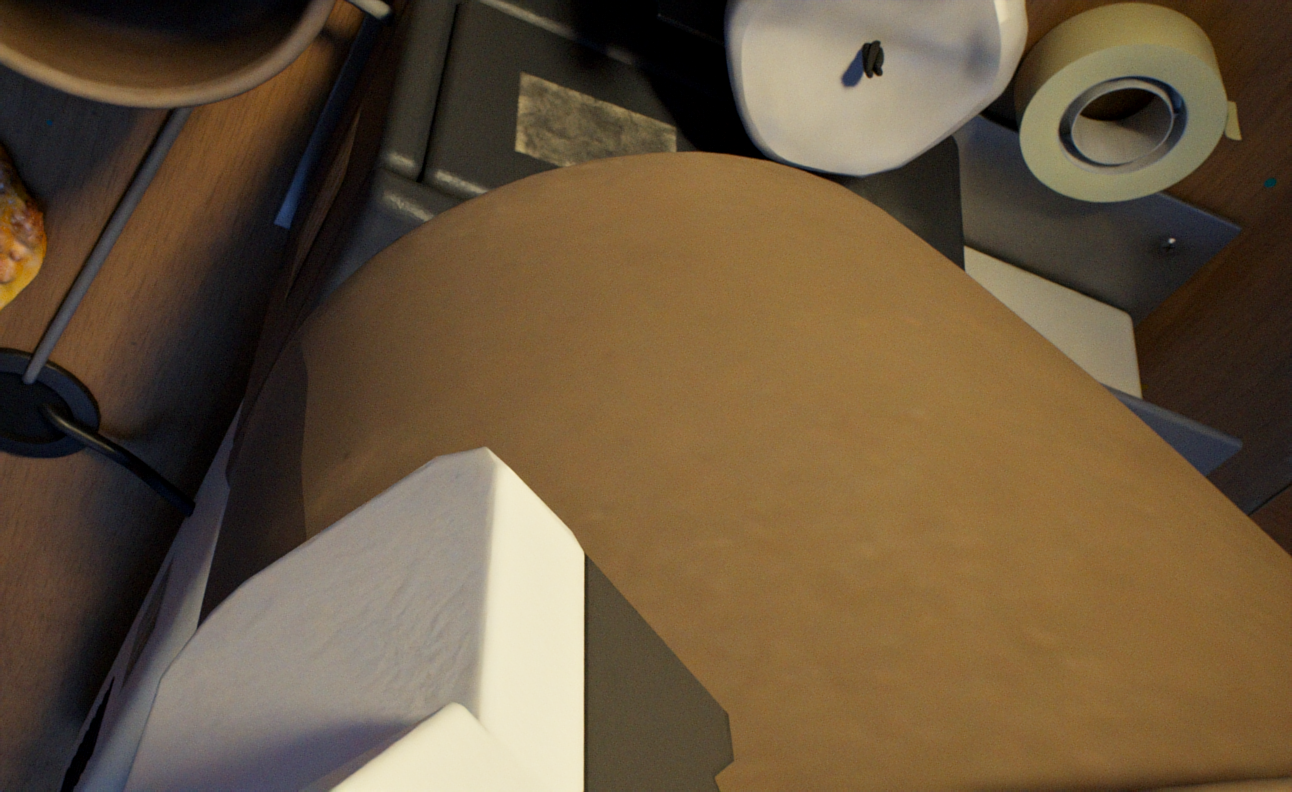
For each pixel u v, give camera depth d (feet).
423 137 1.434
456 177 1.423
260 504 0.408
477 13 1.541
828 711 0.271
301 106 1.830
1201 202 1.777
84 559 2.559
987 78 1.404
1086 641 0.284
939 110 1.438
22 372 2.219
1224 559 0.323
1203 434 1.773
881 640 0.283
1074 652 0.281
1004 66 1.391
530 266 0.402
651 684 0.211
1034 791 0.252
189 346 2.155
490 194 0.441
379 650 0.196
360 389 0.401
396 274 0.433
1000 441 0.336
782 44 1.416
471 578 0.194
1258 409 2.000
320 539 0.230
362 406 0.394
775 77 1.430
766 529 0.310
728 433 0.334
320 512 0.376
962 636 0.283
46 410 2.273
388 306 0.422
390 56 1.551
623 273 0.389
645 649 0.215
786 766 0.263
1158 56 1.574
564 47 1.561
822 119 1.451
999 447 0.334
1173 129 1.654
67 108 1.874
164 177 1.936
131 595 2.619
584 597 0.209
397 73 1.473
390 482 0.363
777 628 0.289
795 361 0.353
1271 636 0.300
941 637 0.283
